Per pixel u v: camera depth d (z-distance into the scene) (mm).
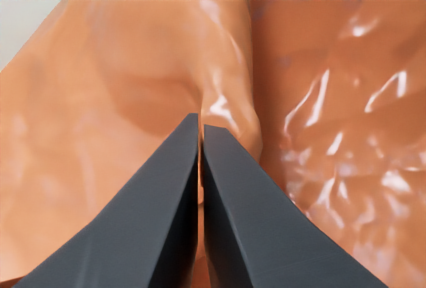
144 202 96
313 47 188
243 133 118
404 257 171
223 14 130
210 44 126
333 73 188
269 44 188
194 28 129
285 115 189
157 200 97
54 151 159
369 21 184
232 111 119
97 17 152
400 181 181
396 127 185
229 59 124
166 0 134
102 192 151
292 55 189
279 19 186
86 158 155
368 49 186
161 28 134
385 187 180
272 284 80
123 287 79
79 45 159
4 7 202
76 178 155
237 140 114
